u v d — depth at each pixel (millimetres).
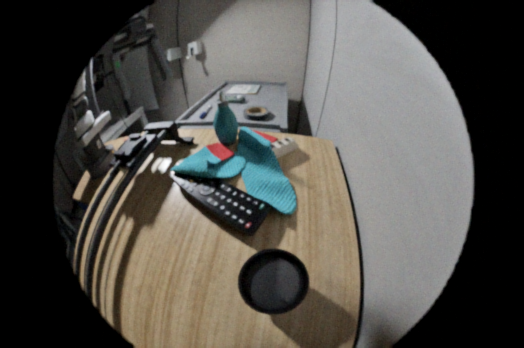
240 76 1054
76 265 71
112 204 177
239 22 694
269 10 597
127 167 212
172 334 103
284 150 320
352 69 256
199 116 603
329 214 237
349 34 216
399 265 110
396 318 65
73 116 163
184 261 182
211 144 343
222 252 196
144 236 199
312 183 280
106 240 176
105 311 70
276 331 126
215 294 157
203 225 222
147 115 1374
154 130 315
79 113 188
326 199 257
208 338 112
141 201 243
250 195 233
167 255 185
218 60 952
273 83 968
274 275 131
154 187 266
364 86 220
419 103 92
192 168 242
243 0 520
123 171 240
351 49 234
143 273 158
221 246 202
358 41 190
